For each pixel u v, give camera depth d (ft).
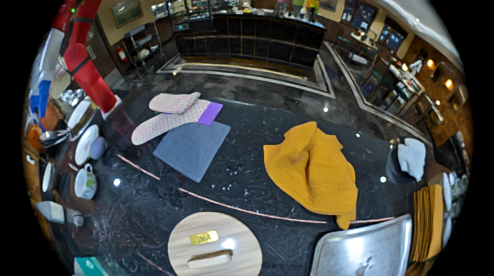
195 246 0.556
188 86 5.888
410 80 4.096
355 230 0.560
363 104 5.672
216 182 0.834
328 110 5.192
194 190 0.797
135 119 1.120
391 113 5.566
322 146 0.743
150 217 0.659
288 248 0.602
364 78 7.551
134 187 0.758
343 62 8.617
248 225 0.691
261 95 5.506
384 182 0.774
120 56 6.194
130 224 0.597
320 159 0.697
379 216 0.619
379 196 0.714
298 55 5.689
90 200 0.595
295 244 0.613
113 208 0.628
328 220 0.679
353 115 5.132
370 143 1.003
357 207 0.699
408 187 0.688
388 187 0.741
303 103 5.336
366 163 0.890
